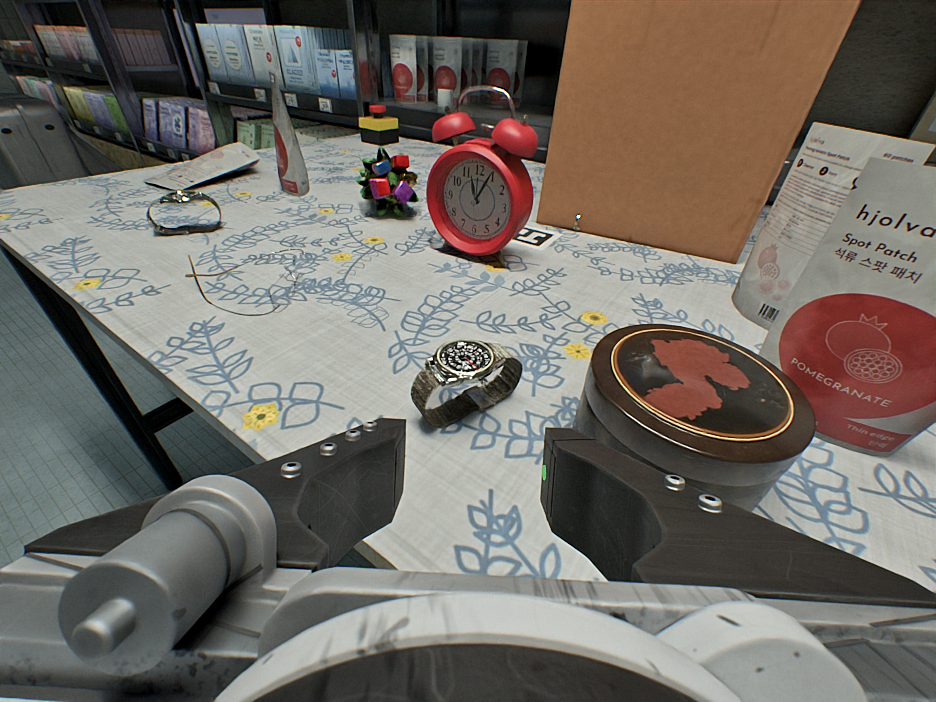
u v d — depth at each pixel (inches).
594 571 7.73
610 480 3.77
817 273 9.89
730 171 17.57
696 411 7.60
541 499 5.23
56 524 36.05
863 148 11.86
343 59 46.42
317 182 28.09
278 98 22.30
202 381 11.56
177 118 78.33
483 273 17.73
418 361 12.65
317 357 12.63
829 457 10.17
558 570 7.72
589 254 19.81
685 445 7.11
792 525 8.64
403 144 39.75
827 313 9.80
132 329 13.46
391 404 11.10
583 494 4.15
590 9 16.95
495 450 9.96
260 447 9.78
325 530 3.58
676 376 8.34
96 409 47.14
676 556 2.49
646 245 20.90
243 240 19.65
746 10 14.58
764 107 15.95
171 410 36.05
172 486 38.96
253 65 55.59
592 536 4.03
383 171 20.79
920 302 8.50
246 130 66.89
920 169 8.15
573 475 4.27
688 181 18.45
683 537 2.71
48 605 1.98
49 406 47.24
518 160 16.66
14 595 2.03
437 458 9.71
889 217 8.63
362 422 10.54
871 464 10.04
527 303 15.78
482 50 46.04
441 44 44.06
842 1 13.77
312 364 12.35
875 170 8.65
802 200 13.46
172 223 21.08
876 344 9.14
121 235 19.61
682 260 19.64
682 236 19.86
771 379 8.48
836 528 8.62
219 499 2.03
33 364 53.02
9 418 45.58
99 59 80.10
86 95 91.98
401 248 19.57
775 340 11.04
